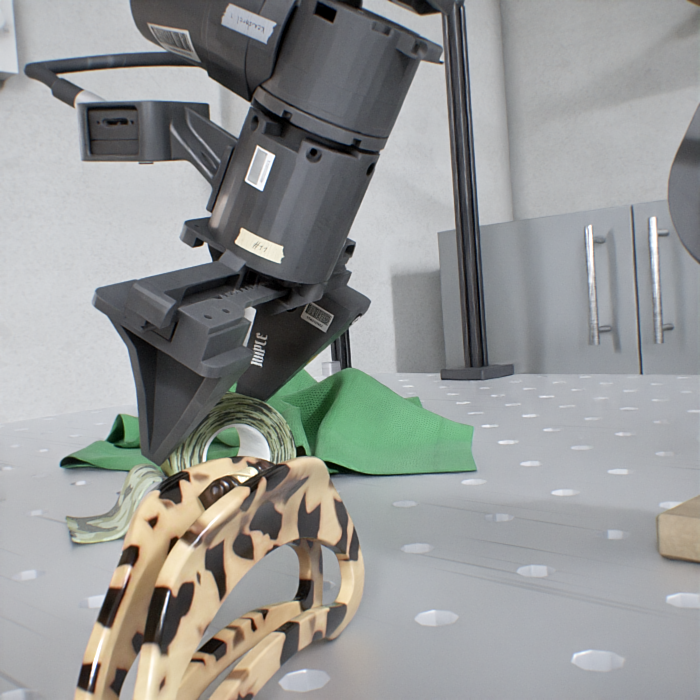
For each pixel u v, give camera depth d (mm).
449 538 337
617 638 230
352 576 247
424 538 339
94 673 161
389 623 252
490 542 327
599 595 263
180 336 318
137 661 238
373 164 353
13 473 562
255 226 347
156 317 305
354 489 439
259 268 353
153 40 367
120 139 375
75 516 423
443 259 1467
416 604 267
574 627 239
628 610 249
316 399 550
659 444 500
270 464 235
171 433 366
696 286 1173
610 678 207
